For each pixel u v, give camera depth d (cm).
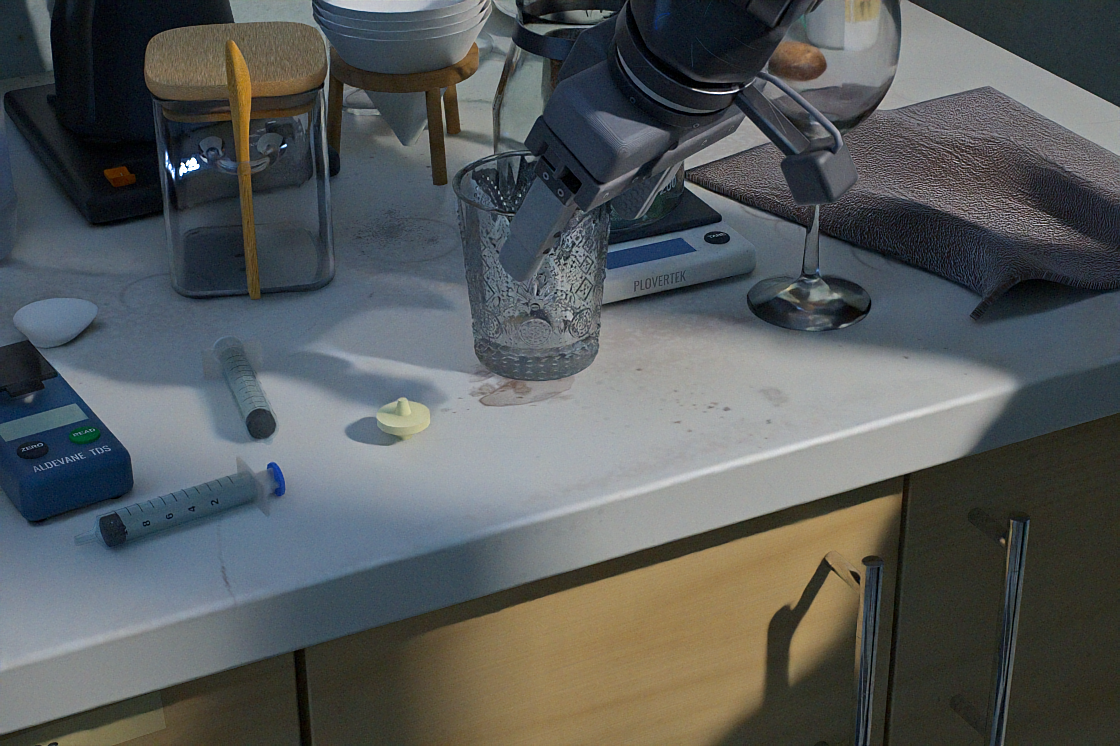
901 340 119.5
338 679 106.0
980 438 115.5
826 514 116.4
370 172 140.2
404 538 102.4
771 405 113.3
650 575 112.5
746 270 125.6
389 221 133.6
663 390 114.7
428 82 135.3
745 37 96.8
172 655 97.7
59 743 100.1
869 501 117.5
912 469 114.2
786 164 99.4
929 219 126.2
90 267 128.2
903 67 156.1
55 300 119.9
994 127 144.8
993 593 125.3
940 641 124.9
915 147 138.1
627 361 117.6
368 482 106.8
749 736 121.0
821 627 119.9
